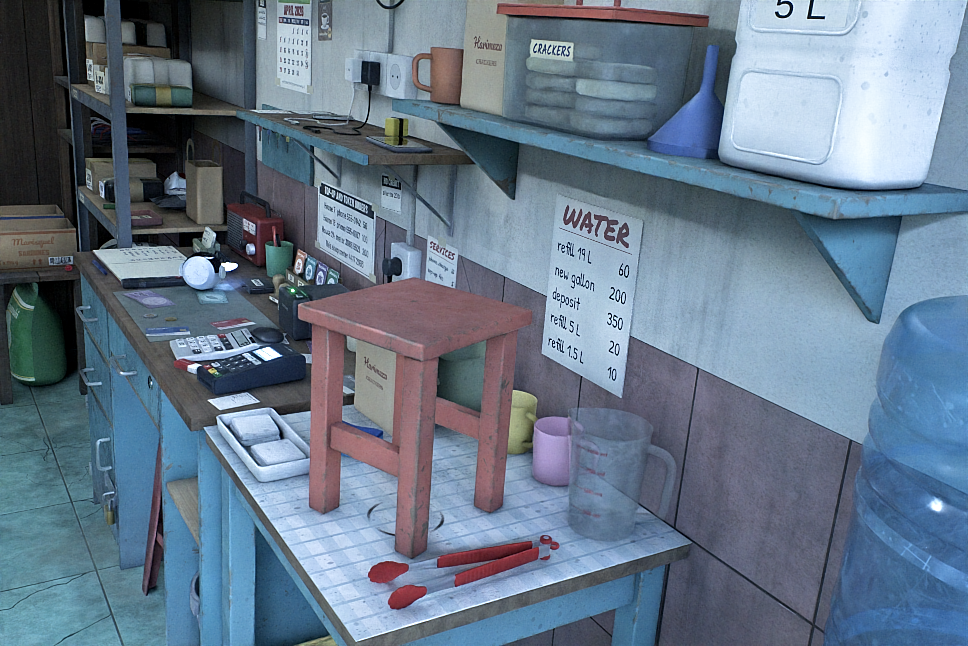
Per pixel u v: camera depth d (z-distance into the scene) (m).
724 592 1.279
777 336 1.154
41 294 3.535
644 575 1.303
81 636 2.195
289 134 1.894
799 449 1.143
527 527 1.305
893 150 0.862
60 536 2.591
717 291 1.233
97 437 2.575
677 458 1.333
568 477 1.430
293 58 2.452
